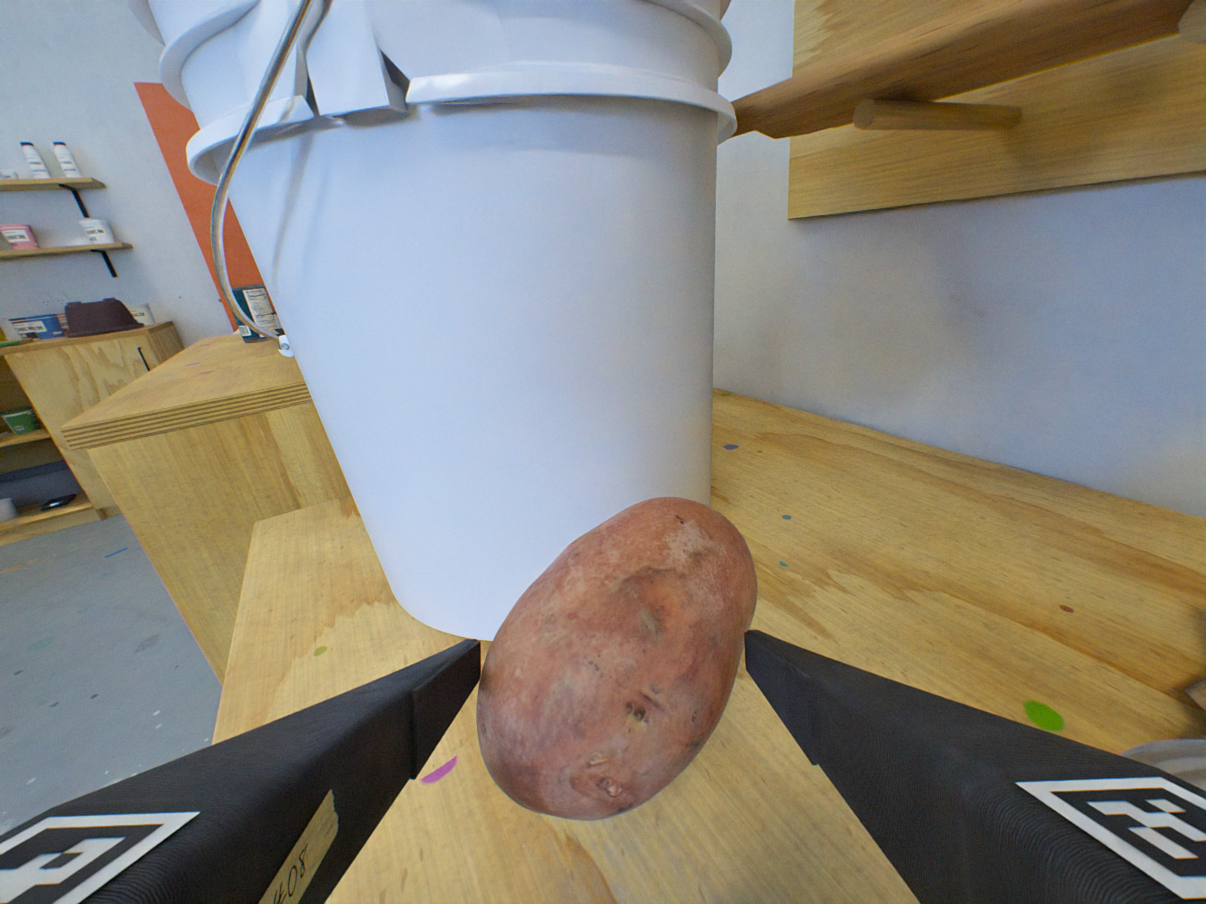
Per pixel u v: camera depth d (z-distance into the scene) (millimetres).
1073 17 204
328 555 421
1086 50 245
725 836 195
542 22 182
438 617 309
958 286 450
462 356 224
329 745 73
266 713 274
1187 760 109
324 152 193
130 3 212
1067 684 240
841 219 526
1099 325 376
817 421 586
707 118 252
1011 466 455
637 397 260
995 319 433
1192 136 302
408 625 329
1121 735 216
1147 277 348
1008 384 439
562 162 202
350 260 211
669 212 239
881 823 75
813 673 101
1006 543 343
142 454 513
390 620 336
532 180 200
